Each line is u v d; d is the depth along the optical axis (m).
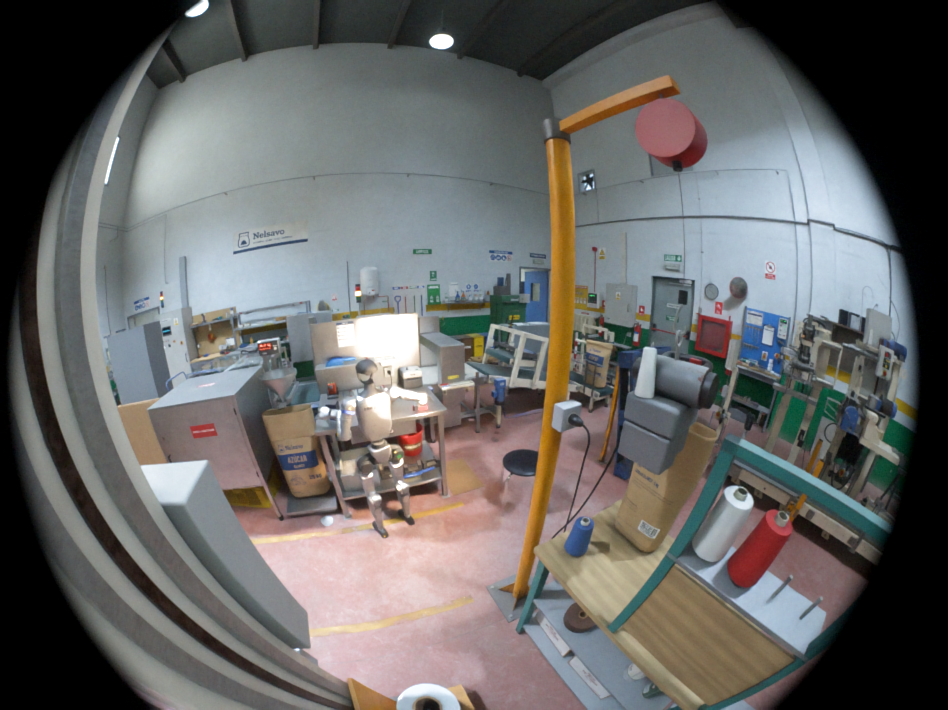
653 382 0.513
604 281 5.681
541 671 0.836
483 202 5.510
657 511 0.685
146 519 0.125
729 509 0.293
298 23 1.585
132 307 2.879
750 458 0.249
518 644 1.021
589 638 0.690
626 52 2.454
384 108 3.953
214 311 3.943
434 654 0.976
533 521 1.079
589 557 0.773
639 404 0.537
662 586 0.377
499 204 5.660
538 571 0.871
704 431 0.617
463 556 1.675
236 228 3.683
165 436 1.247
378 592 1.356
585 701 0.544
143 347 1.908
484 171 5.271
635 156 3.859
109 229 1.699
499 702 0.684
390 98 3.892
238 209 3.568
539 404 4.057
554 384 0.877
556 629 0.765
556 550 0.827
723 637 0.194
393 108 4.021
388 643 1.019
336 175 4.179
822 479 0.979
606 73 3.268
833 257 1.016
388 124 4.142
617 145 4.118
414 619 1.193
